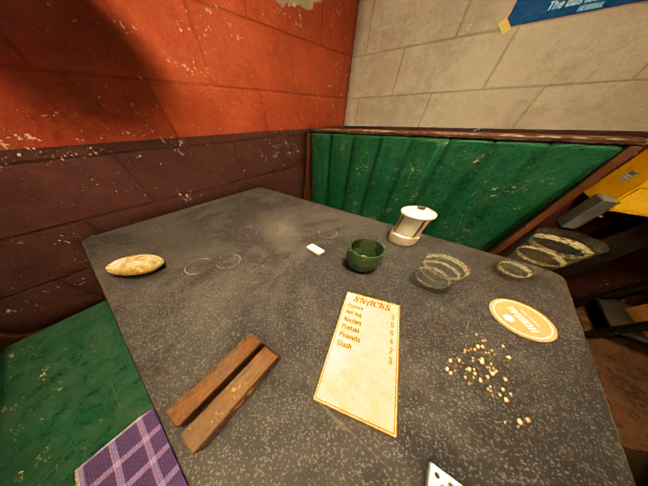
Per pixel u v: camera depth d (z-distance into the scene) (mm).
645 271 832
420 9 721
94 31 393
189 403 205
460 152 648
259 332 305
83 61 402
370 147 823
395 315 326
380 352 275
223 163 753
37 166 432
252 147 809
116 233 573
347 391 237
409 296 362
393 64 870
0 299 505
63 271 570
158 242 529
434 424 212
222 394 211
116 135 497
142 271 393
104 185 532
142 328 313
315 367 262
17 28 337
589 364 261
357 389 239
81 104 430
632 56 551
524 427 209
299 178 1162
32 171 431
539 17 594
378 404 226
